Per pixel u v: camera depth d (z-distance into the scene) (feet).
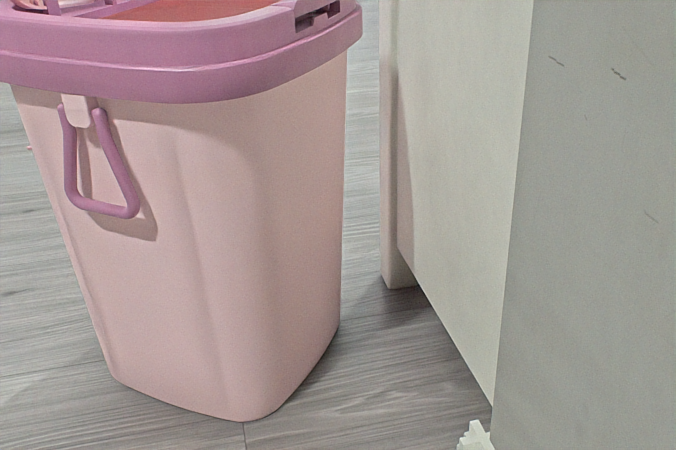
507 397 1.070
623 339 0.727
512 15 1.126
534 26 0.823
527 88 0.863
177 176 1.310
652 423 0.696
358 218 2.606
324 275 1.755
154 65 1.178
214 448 1.609
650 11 0.612
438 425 1.647
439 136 1.564
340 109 1.624
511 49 1.147
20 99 1.404
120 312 1.623
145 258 1.470
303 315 1.686
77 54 1.229
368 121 3.557
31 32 1.257
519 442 1.047
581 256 0.789
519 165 0.915
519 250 0.952
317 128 1.504
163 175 1.320
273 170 1.382
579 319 0.813
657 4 0.601
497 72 1.213
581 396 0.835
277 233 1.465
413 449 1.583
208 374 1.606
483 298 1.431
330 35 1.384
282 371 1.669
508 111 1.191
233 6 1.818
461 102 1.402
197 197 1.326
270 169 1.371
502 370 1.075
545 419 0.944
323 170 1.590
